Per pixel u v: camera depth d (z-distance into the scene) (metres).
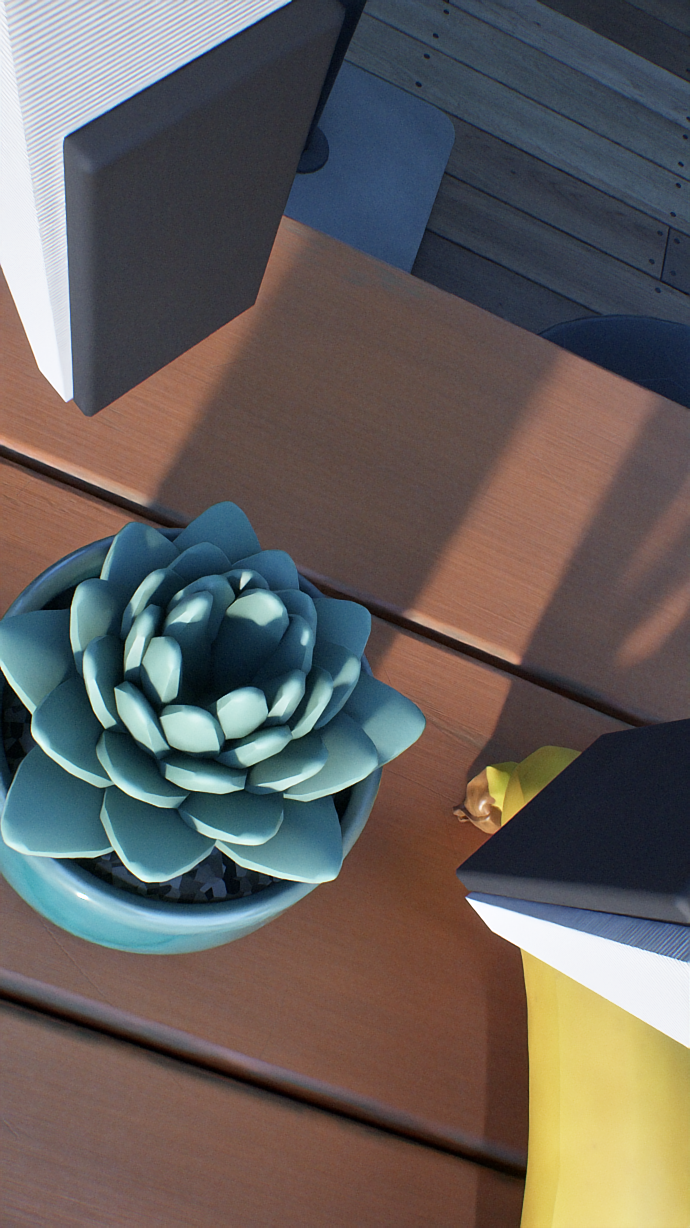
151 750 0.197
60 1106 0.246
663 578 0.365
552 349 0.392
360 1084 0.269
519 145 1.941
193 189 0.059
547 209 1.895
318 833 0.210
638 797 0.065
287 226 0.375
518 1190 0.270
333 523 0.332
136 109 0.051
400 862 0.295
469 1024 0.283
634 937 0.054
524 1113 0.278
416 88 1.915
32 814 0.196
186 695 0.205
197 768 0.194
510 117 1.965
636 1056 0.197
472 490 0.354
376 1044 0.274
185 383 0.336
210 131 0.055
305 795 0.213
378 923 0.286
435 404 0.364
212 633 0.209
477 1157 0.278
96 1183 0.242
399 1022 0.278
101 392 0.077
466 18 2.042
